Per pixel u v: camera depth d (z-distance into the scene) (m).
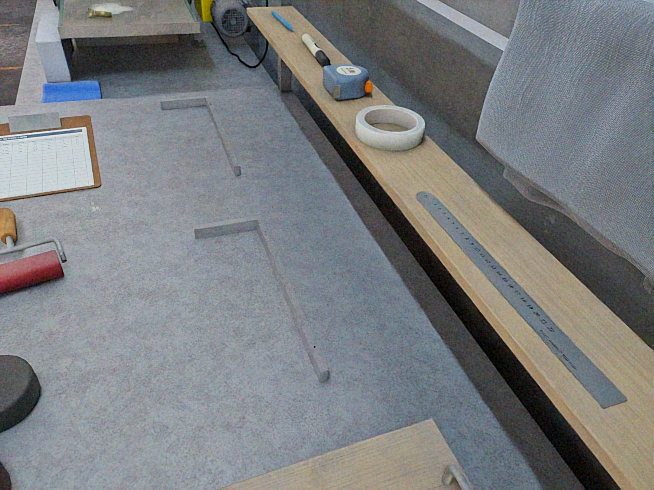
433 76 0.814
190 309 0.750
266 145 1.144
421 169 0.679
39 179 0.979
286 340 0.716
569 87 0.452
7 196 0.931
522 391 0.738
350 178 1.058
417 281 0.826
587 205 0.458
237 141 1.150
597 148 0.434
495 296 0.499
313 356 0.671
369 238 0.906
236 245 0.869
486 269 0.528
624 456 0.377
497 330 0.479
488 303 0.491
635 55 0.391
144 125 1.182
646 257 0.417
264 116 1.256
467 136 0.756
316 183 1.035
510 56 0.510
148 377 0.656
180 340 0.705
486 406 0.653
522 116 0.512
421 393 0.662
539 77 0.484
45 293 0.759
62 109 1.217
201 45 1.744
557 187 0.490
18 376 0.606
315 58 0.977
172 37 1.745
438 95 0.810
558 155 0.479
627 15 0.393
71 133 1.123
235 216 0.933
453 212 0.606
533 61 0.486
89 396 0.631
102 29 1.371
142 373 0.660
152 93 1.436
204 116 1.236
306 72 0.919
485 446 0.610
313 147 1.150
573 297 0.504
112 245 0.850
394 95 0.948
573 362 0.440
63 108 1.222
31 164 1.018
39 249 0.832
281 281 0.782
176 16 1.466
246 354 0.693
